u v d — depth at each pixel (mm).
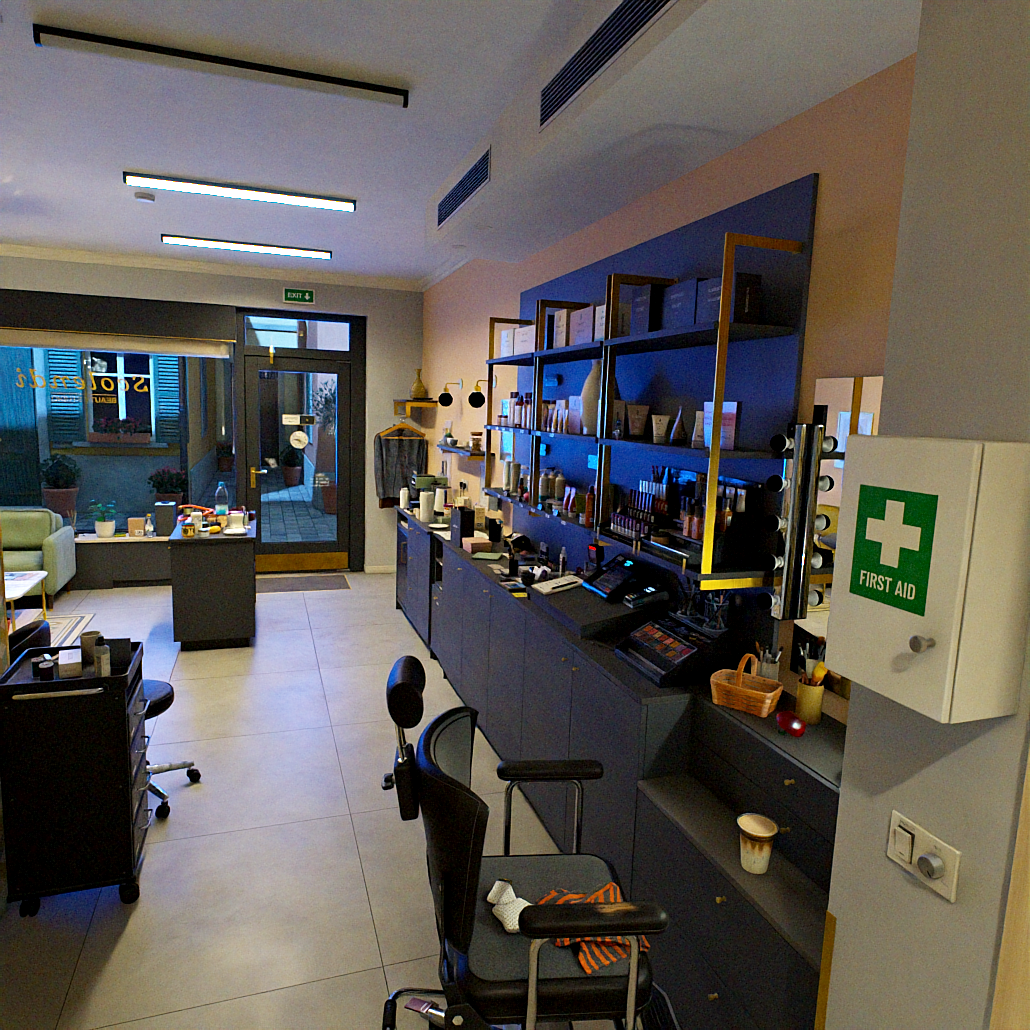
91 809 2424
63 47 2450
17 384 6426
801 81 1990
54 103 3067
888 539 1006
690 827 1982
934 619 939
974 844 1035
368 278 7041
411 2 2200
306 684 4545
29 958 2274
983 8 1006
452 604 4388
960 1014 1059
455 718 1902
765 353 2337
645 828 2184
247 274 6742
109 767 2423
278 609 6146
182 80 2800
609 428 2845
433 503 5375
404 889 2659
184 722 3956
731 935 1785
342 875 2725
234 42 2486
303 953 2334
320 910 2534
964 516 897
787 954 1593
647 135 2418
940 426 1078
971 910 1040
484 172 3231
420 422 7483
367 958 2323
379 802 3232
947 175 1061
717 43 1803
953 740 1064
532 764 2084
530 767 2071
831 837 1705
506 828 2102
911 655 973
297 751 3675
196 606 5011
